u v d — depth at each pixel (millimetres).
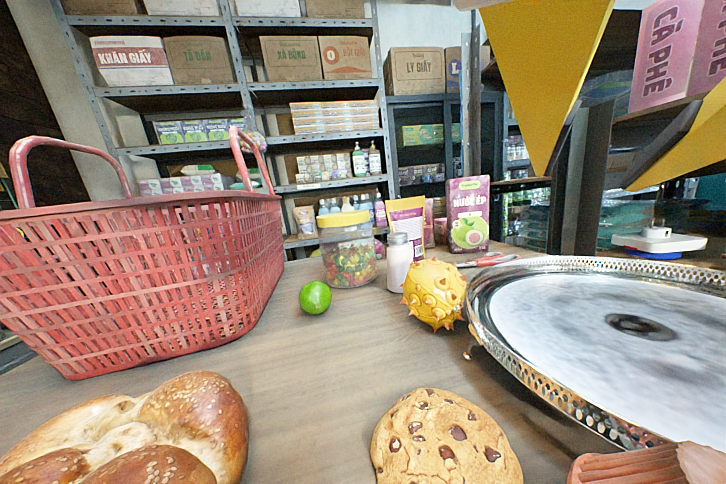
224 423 145
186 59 1188
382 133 1454
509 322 232
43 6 1278
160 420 140
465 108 707
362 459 153
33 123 1277
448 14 1713
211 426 141
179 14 1153
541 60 54
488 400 182
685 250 394
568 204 444
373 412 184
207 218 592
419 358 237
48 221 312
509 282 321
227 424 146
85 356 257
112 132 1462
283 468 153
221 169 1631
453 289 256
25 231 208
